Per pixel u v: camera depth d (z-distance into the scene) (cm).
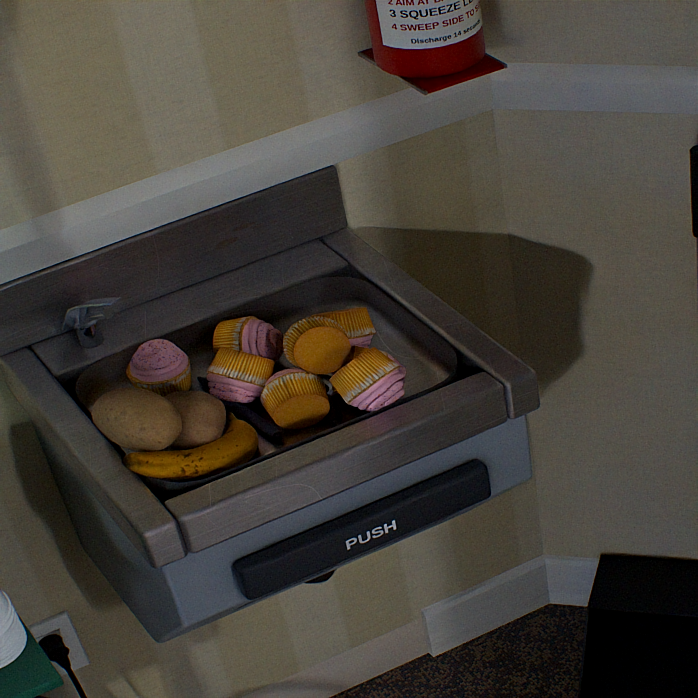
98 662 205.6
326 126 174.2
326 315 167.2
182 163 169.5
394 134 178.9
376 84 175.4
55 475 182.6
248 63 166.4
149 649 208.6
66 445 158.4
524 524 230.1
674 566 227.9
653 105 178.1
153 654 209.5
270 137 172.6
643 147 183.6
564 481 224.5
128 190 167.5
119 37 157.7
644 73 175.7
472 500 162.9
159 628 171.1
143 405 152.4
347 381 155.3
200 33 161.7
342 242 181.2
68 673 194.4
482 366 160.6
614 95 177.7
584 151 185.9
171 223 172.3
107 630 203.1
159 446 152.9
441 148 184.6
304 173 176.7
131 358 170.6
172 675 213.6
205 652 214.0
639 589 225.1
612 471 221.0
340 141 175.3
